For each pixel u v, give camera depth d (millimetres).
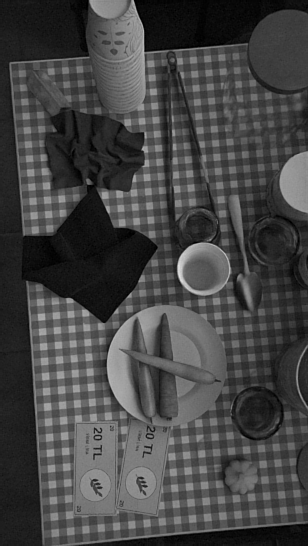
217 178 1318
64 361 1282
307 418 1276
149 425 1271
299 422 1275
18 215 2057
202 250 1223
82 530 1254
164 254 1303
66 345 1285
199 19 1988
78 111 1304
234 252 1304
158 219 1309
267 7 2042
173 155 1322
